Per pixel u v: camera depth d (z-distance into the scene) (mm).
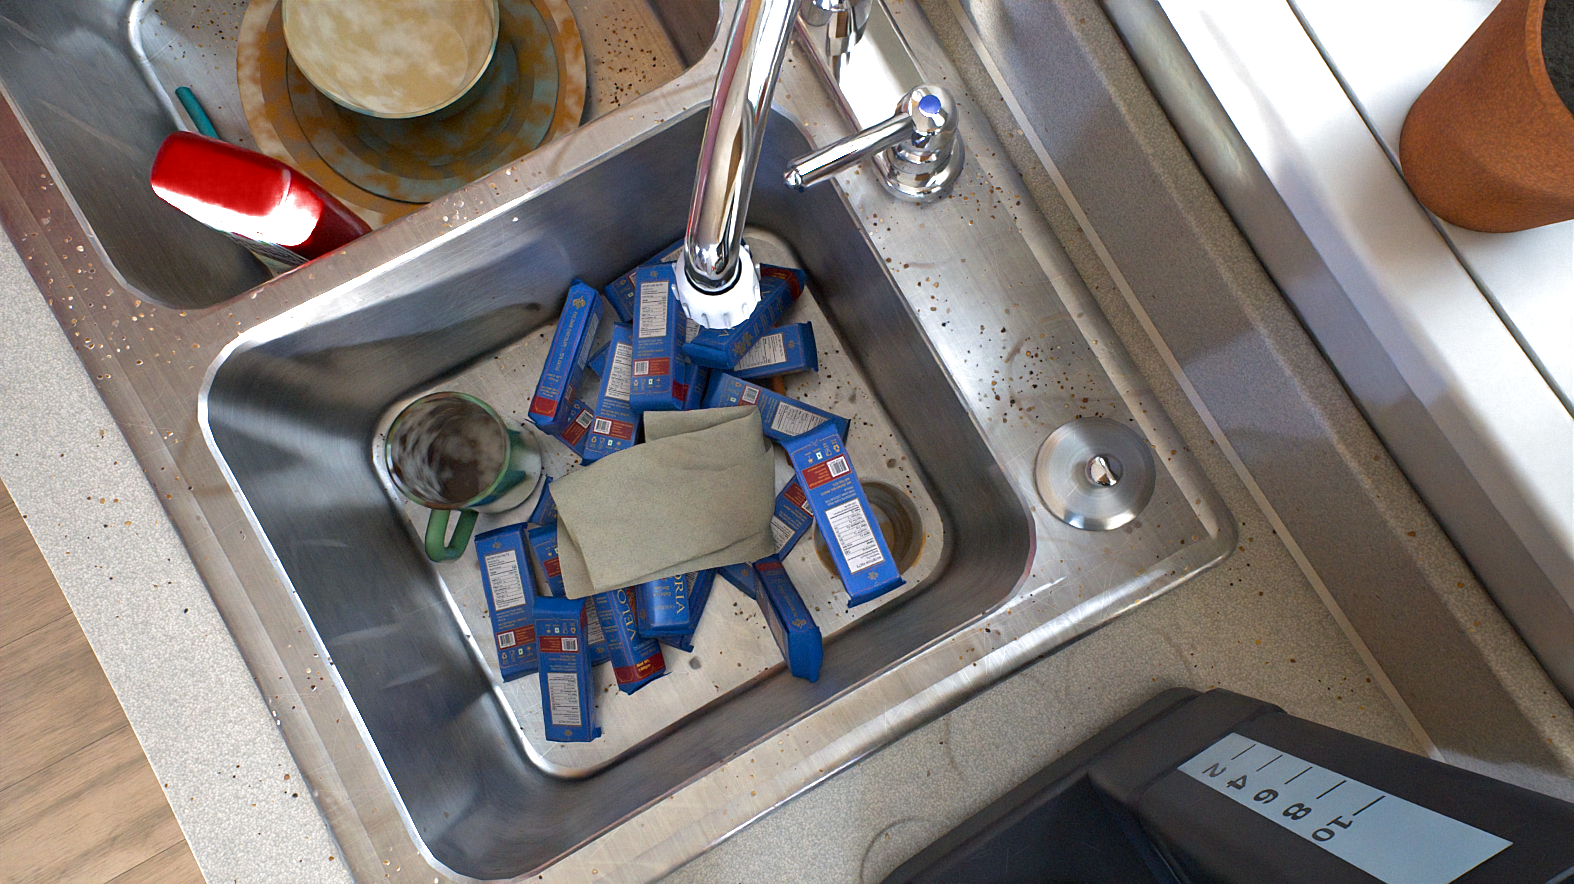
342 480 724
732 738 619
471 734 697
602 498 714
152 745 584
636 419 736
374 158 787
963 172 613
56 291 609
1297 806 375
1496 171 351
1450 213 389
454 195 615
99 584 594
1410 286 395
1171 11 426
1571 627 457
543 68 793
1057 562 587
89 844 1470
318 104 791
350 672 600
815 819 575
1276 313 502
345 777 579
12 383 607
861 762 578
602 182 641
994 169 612
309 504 662
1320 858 339
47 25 717
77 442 603
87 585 594
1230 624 585
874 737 576
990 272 606
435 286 656
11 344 609
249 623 587
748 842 574
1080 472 584
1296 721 442
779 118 629
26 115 627
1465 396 391
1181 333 575
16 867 1468
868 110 600
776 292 739
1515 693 483
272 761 582
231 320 608
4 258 615
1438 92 371
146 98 792
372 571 690
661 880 573
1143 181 528
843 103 602
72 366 608
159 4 822
